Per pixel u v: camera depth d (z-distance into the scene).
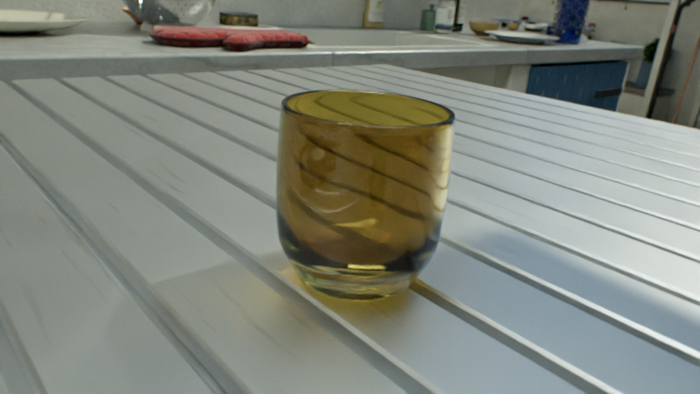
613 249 0.317
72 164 0.384
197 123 0.533
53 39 0.921
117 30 1.139
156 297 0.237
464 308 0.246
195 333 0.213
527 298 0.257
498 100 0.764
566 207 0.377
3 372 0.202
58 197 0.340
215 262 0.267
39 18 1.068
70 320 0.214
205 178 0.377
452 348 0.216
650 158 0.526
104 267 0.254
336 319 0.231
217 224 0.308
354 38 1.722
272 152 0.447
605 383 0.203
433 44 1.723
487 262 0.298
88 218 0.303
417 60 1.234
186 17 1.142
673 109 4.244
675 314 0.253
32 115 0.499
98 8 1.329
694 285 0.282
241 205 0.337
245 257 0.282
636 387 0.202
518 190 0.403
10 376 0.200
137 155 0.413
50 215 0.303
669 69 4.214
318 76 0.844
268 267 0.267
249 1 1.578
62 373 0.186
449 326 0.230
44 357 0.193
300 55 1.024
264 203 0.343
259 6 1.604
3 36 0.907
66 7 1.285
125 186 0.352
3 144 0.451
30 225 0.290
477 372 0.203
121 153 0.415
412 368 0.202
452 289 0.259
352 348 0.225
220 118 0.542
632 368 0.213
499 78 1.583
